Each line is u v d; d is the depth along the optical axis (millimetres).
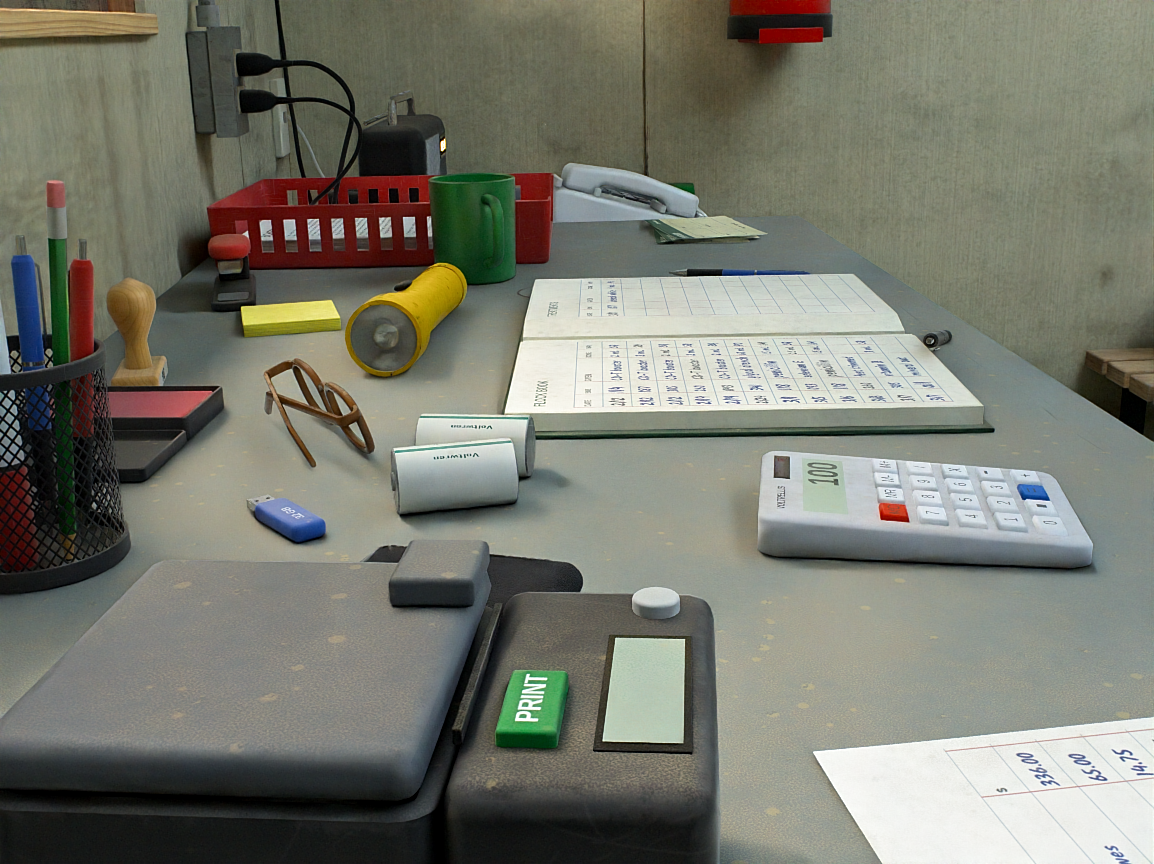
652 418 776
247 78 1738
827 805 408
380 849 282
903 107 2066
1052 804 405
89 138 1066
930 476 648
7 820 289
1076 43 2052
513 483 656
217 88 1414
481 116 2036
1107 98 2079
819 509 601
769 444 756
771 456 672
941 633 520
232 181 1619
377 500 680
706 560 595
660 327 984
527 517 652
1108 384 2217
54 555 577
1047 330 2184
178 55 1371
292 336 1048
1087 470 701
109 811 286
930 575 574
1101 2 2036
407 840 282
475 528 639
